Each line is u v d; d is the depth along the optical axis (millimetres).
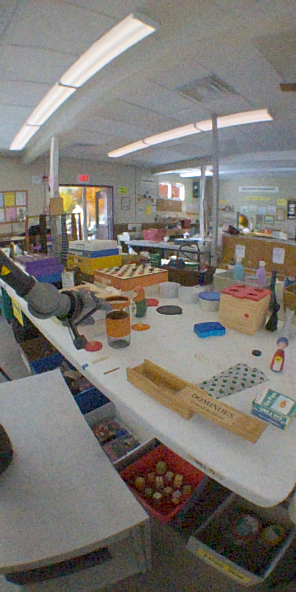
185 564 542
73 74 1566
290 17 574
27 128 2672
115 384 586
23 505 299
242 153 4532
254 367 641
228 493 861
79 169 5198
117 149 4533
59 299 455
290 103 1991
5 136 2912
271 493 280
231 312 870
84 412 1306
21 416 530
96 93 1964
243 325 845
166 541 652
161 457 1080
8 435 461
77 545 245
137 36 1094
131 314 1036
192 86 2021
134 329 888
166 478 958
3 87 1557
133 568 462
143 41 1230
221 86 1927
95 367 656
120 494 356
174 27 1036
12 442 444
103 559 462
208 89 2027
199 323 877
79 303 519
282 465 329
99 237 6902
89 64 1435
